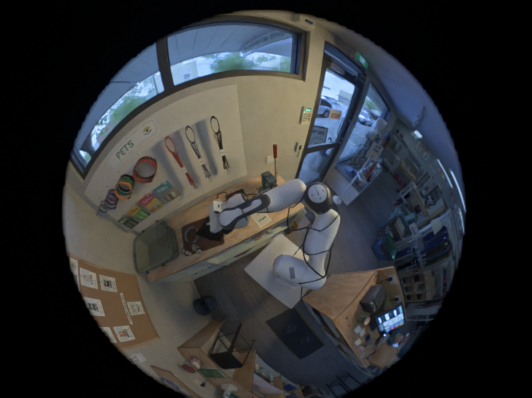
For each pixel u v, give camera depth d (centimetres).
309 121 75.5
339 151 147.6
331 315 53.9
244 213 47.1
